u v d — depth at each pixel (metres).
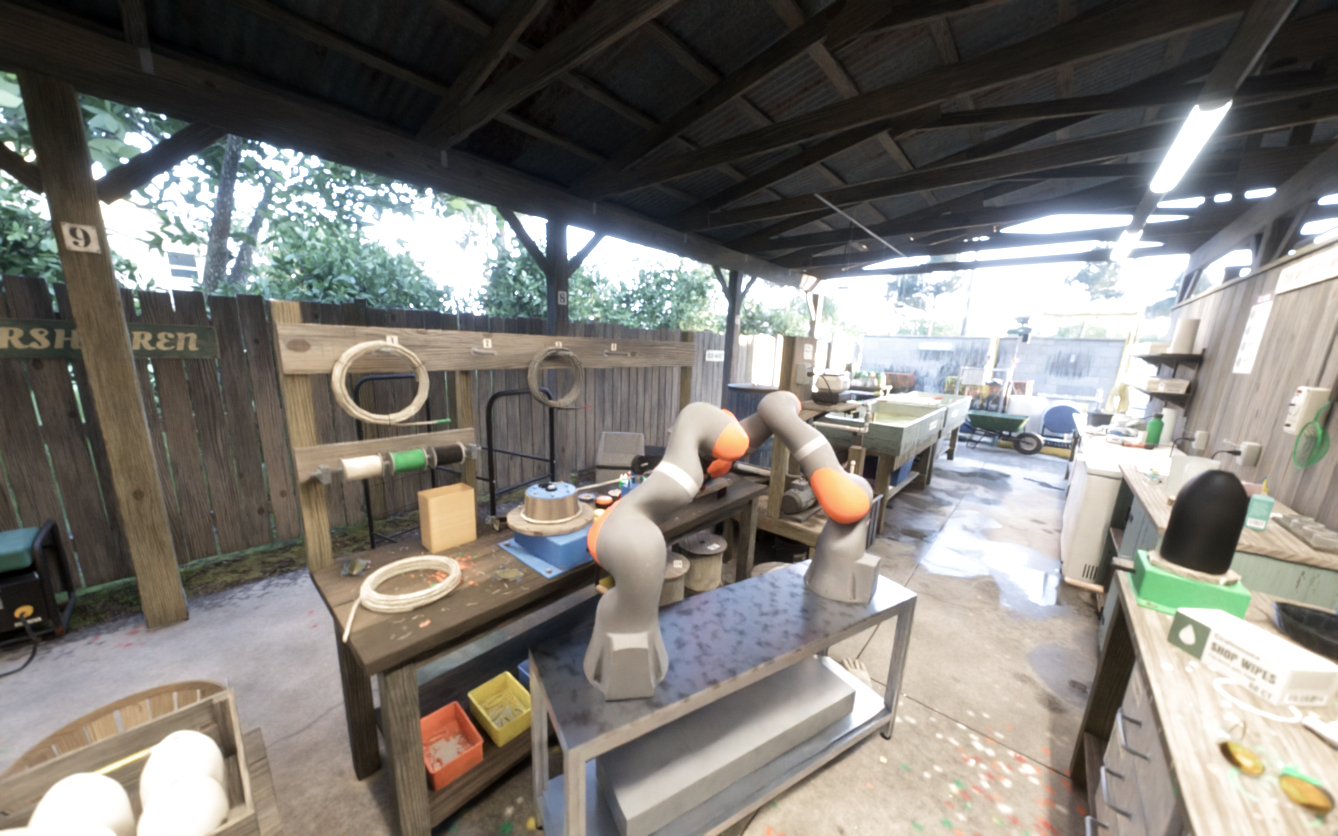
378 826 1.383
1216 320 3.493
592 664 1.159
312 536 1.346
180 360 2.633
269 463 3.019
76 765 1.054
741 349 7.315
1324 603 1.463
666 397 6.068
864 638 2.380
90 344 1.942
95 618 2.305
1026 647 2.356
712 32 2.520
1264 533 1.653
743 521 2.396
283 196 5.698
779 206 4.002
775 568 2.153
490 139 3.263
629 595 1.082
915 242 6.607
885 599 1.595
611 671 1.077
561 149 3.464
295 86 2.570
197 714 1.202
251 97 2.204
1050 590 2.947
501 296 5.921
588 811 1.309
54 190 1.811
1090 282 42.245
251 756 1.263
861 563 1.563
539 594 1.329
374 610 1.170
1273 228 2.895
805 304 49.267
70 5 1.994
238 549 2.974
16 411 2.240
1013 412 7.416
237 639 2.190
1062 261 5.565
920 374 10.768
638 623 1.120
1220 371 3.178
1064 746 1.762
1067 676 2.152
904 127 3.269
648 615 1.131
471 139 3.229
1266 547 1.525
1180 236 4.894
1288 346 2.324
